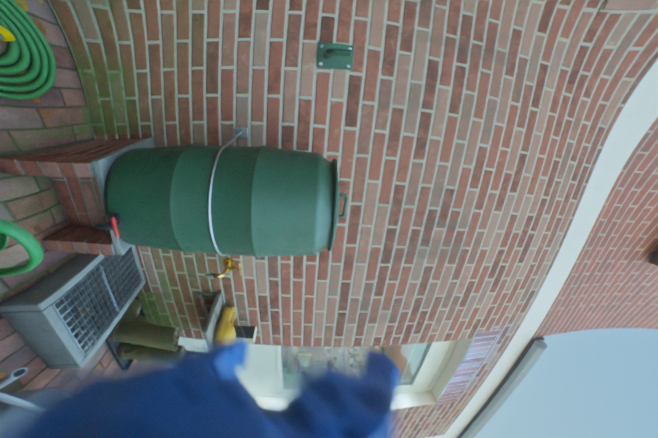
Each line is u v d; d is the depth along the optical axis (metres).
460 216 1.356
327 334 1.646
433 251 1.435
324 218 0.856
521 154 1.232
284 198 0.815
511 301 1.683
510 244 1.466
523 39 0.992
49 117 0.824
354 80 1.050
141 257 1.322
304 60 1.002
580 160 1.266
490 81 1.073
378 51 1.005
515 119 1.153
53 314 0.773
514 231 1.429
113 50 0.898
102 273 1.010
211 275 1.246
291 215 0.824
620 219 1.476
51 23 0.834
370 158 1.196
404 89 1.077
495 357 1.973
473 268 1.514
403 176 1.242
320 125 1.120
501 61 1.034
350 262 1.422
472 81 1.071
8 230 0.520
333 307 1.549
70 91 0.893
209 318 1.256
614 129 1.199
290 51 0.982
